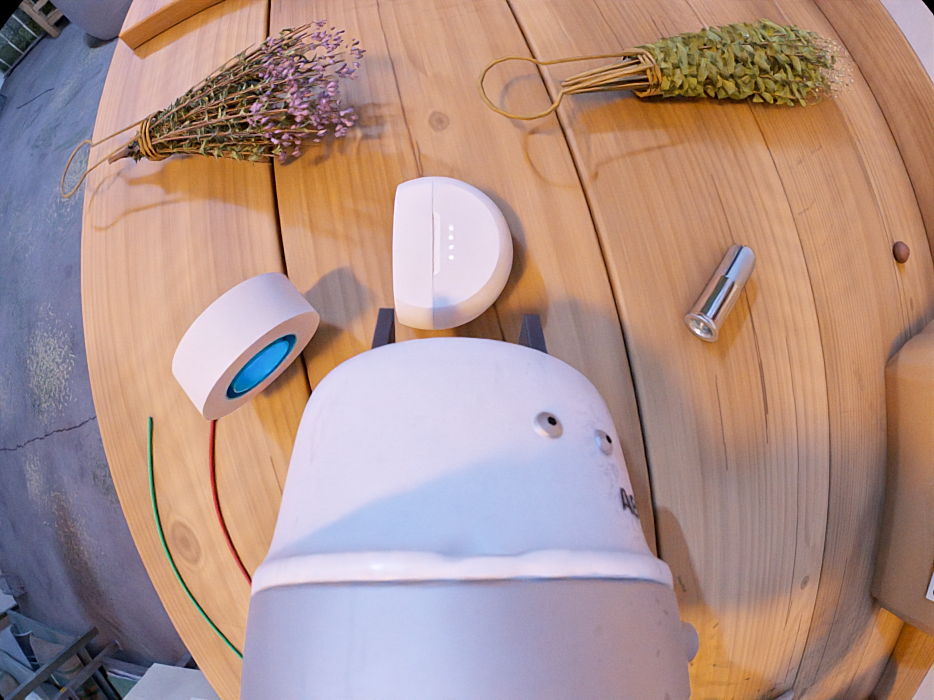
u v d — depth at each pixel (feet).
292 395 0.553
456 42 0.563
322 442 0.244
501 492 0.206
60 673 2.100
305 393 0.556
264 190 0.545
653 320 0.587
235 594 0.546
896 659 0.659
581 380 0.299
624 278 0.584
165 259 0.534
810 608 0.632
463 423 0.234
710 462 0.598
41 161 2.935
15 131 2.791
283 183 0.549
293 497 0.227
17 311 2.969
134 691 1.706
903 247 0.598
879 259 0.637
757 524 0.609
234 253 0.543
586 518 0.206
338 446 0.235
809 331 0.613
